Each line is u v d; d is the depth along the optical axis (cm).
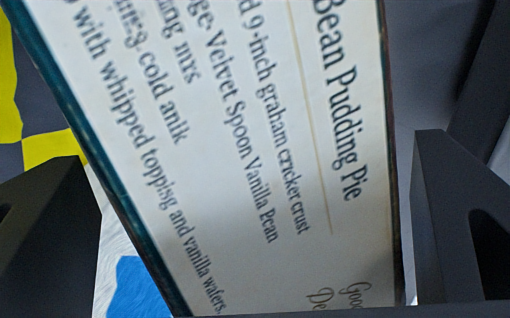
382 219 10.8
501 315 7.2
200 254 9.6
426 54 22.5
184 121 7.8
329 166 9.4
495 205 11.1
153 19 6.8
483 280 12.0
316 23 7.5
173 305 10.3
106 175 8.0
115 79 7.1
